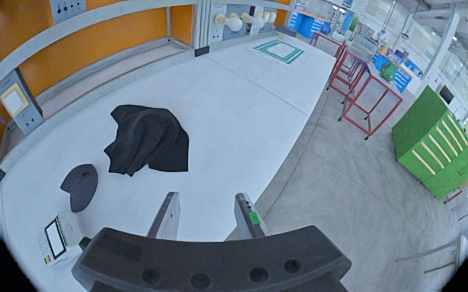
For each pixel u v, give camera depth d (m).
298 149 1.316
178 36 0.678
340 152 1.363
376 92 2.918
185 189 0.267
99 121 0.322
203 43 0.636
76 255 0.090
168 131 0.323
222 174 0.305
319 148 1.361
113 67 0.510
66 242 0.080
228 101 0.472
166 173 0.281
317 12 13.439
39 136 0.199
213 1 0.525
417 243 0.495
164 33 0.689
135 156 0.277
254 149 0.364
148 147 0.283
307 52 1.019
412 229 0.652
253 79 0.591
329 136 1.503
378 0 8.425
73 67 0.377
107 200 0.202
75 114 0.310
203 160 0.320
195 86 0.498
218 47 0.744
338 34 2.048
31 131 0.170
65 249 0.072
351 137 1.556
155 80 0.488
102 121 0.325
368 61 1.649
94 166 0.238
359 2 9.922
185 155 0.318
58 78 0.329
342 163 1.265
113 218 0.183
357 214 0.888
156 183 0.260
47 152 0.196
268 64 0.719
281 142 0.393
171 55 0.560
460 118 4.994
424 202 0.868
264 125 0.426
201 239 0.206
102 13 0.250
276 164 0.343
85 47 0.387
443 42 2.464
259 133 0.403
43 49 0.218
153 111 0.327
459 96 4.746
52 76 0.300
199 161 0.317
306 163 1.219
